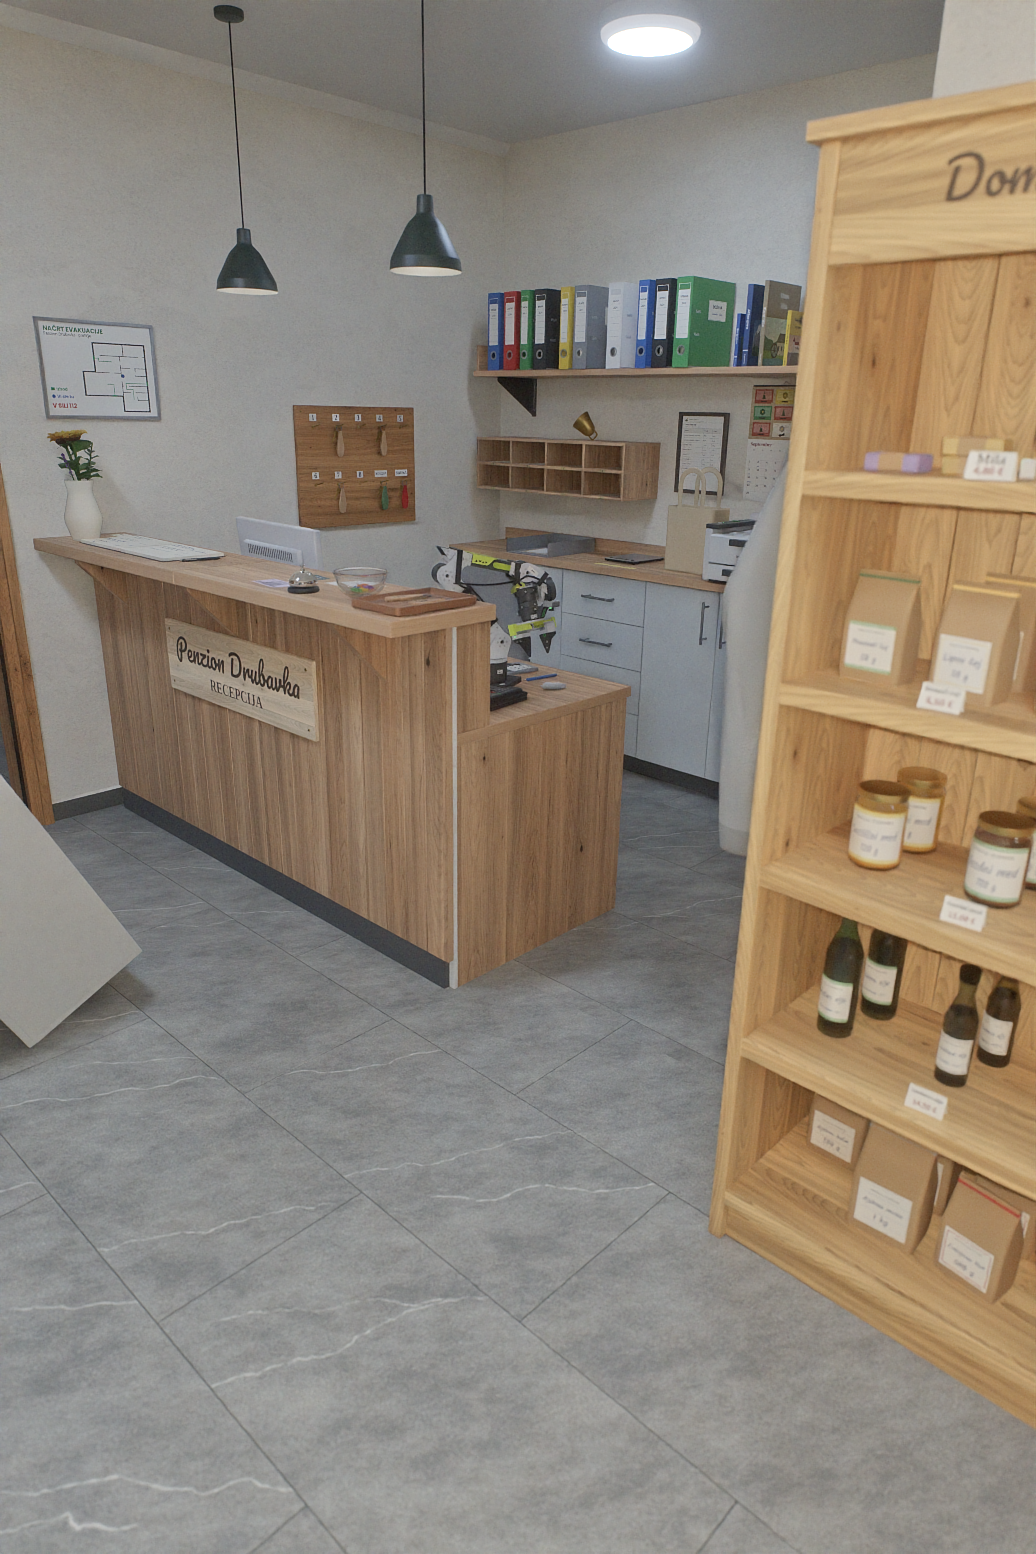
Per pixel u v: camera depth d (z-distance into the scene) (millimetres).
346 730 2856
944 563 1722
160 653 3522
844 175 1357
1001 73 1511
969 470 1365
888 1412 1649
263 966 2924
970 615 1491
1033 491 1286
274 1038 2592
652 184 4168
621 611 4321
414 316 4522
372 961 2962
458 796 2644
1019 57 1491
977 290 1588
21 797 3828
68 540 3546
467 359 4799
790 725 1663
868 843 1692
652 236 4225
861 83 3526
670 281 3887
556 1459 1565
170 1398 1648
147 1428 1599
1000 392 1600
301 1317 1800
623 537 4694
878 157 1323
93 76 3367
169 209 3649
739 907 3332
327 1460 1556
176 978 2854
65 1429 1595
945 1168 1856
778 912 1808
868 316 1515
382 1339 1761
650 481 4448
